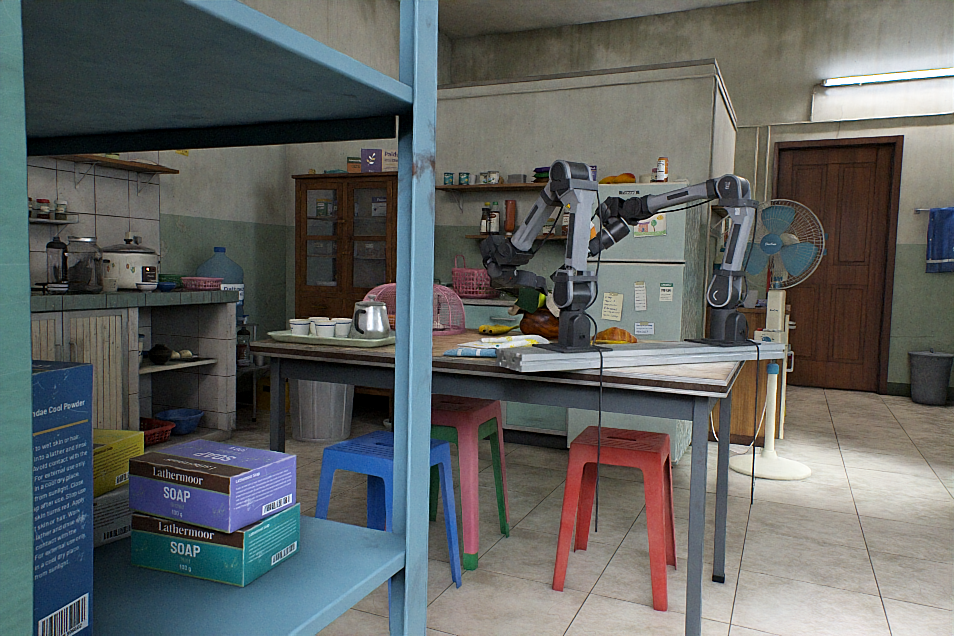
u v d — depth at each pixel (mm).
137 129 596
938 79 5632
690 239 3506
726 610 2072
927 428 4639
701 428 1579
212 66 396
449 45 7239
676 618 2015
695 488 1591
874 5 5779
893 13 5730
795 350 6216
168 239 4112
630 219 2035
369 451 2009
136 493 465
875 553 2535
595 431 2322
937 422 4840
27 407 168
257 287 4806
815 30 5953
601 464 3563
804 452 3920
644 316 3418
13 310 164
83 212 3616
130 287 3497
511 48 7028
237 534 437
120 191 3803
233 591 433
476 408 2378
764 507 2984
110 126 587
